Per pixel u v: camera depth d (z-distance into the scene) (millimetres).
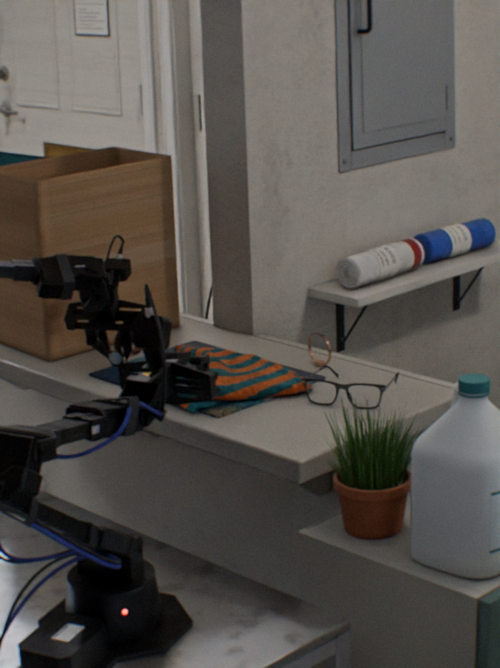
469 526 1897
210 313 5066
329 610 2087
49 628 1878
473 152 3083
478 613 1880
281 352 2594
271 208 2673
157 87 4948
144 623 1937
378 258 2773
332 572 2063
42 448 1691
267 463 2142
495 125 3123
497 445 1888
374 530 2049
